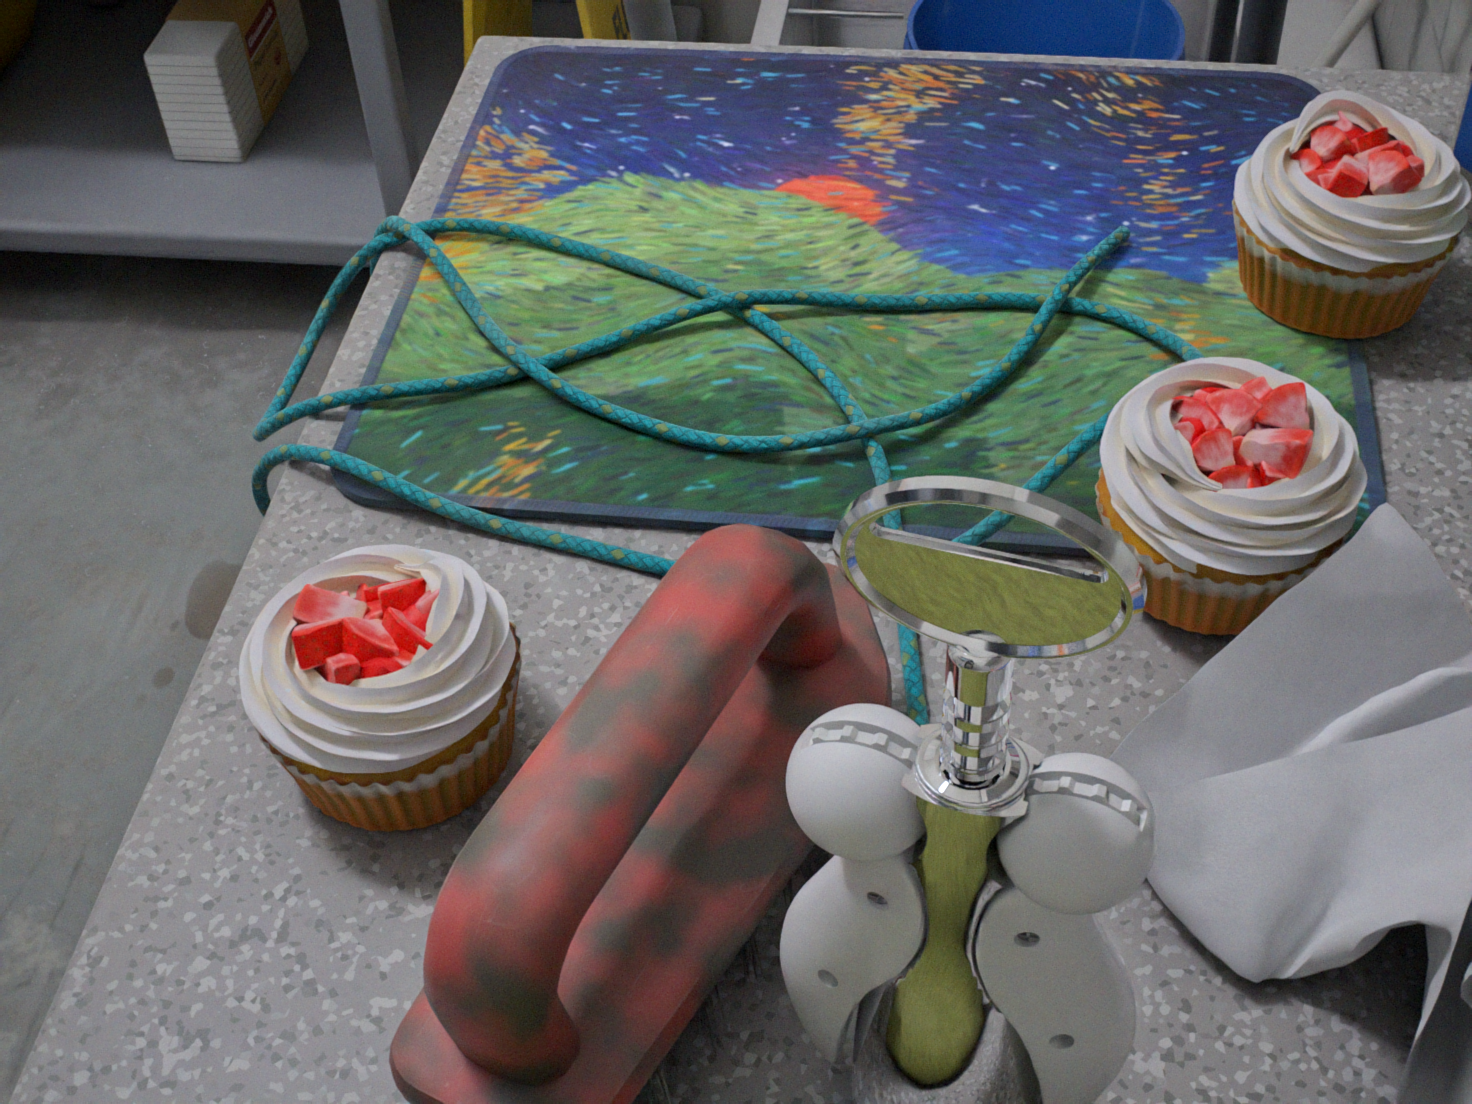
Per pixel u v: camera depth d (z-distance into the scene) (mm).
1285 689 441
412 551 448
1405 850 390
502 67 672
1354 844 397
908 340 554
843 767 307
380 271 597
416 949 420
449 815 444
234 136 1935
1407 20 1692
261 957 420
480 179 623
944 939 329
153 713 1646
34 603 1747
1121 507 459
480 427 536
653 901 384
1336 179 520
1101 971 330
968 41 1972
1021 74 653
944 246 586
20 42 2135
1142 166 611
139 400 1946
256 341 2006
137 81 2087
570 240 589
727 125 639
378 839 442
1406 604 447
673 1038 368
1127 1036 343
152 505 1833
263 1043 405
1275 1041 394
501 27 1918
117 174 1958
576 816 342
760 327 557
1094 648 273
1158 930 415
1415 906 359
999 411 531
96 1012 412
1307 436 445
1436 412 528
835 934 343
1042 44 1991
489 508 513
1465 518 499
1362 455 511
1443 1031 389
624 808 346
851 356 551
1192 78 647
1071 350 548
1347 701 451
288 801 451
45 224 1904
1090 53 1977
